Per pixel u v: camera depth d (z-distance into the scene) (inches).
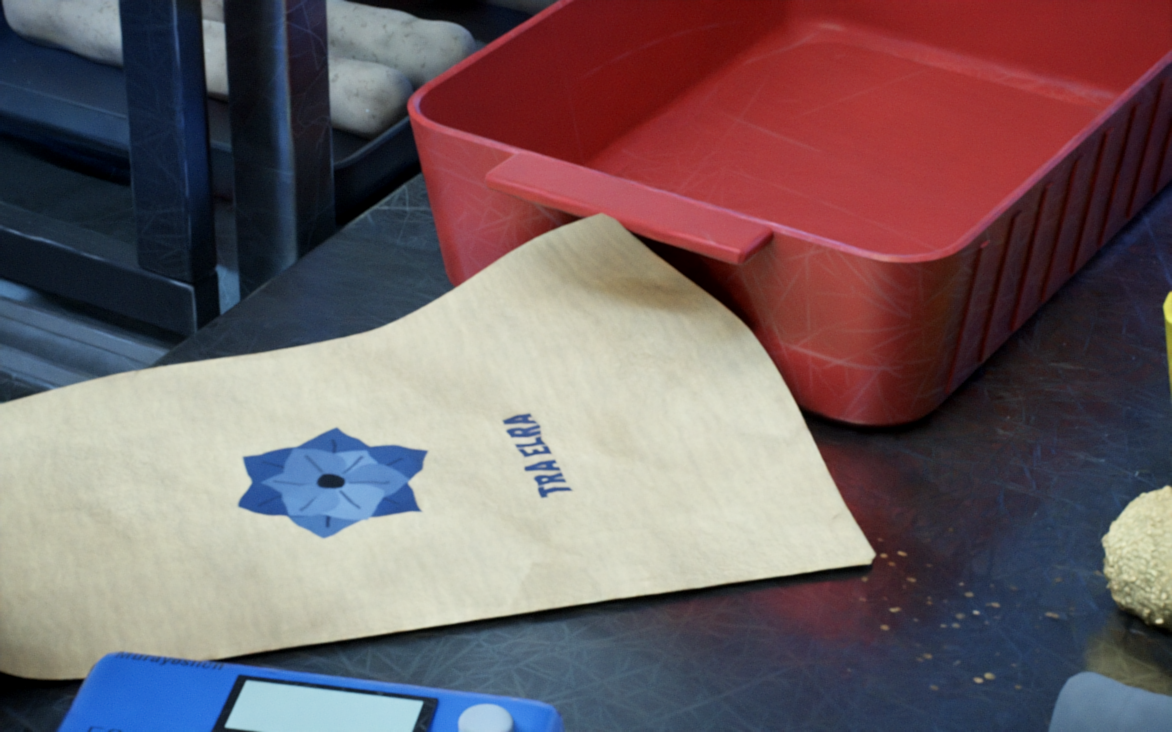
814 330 30.40
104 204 39.61
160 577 28.58
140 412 31.15
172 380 31.69
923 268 29.49
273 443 30.68
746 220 30.06
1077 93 37.74
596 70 35.55
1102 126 32.22
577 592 28.34
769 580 28.72
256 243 35.94
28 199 39.71
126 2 33.92
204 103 34.59
